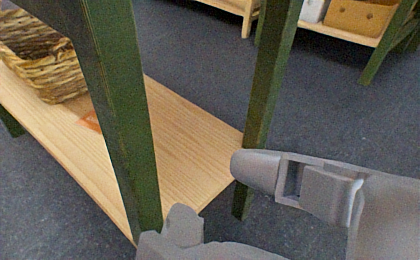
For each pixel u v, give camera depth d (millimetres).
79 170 647
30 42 997
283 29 478
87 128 748
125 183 381
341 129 1247
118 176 388
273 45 505
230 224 899
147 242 84
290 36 505
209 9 2328
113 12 236
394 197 73
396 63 1669
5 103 825
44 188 997
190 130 753
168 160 672
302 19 1614
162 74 1574
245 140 686
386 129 1251
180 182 624
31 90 852
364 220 72
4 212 932
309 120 1291
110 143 340
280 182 145
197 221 106
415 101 1402
